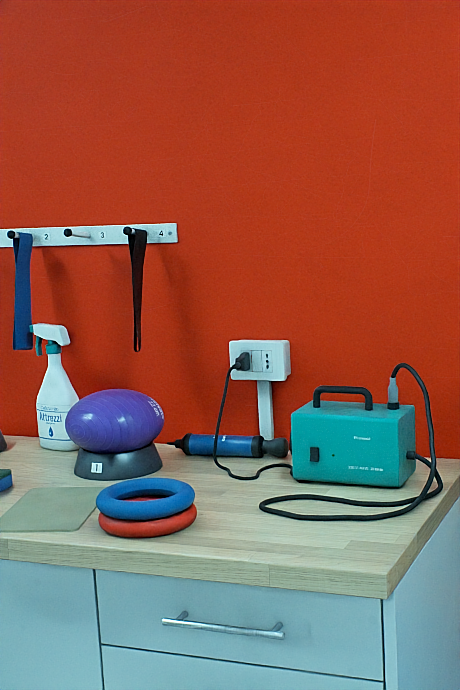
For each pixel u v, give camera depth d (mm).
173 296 2343
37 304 2478
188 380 2363
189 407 2373
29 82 2391
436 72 2053
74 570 1835
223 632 1695
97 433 2107
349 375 2220
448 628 1967
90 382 2458
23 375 2525
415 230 2118
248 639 1729
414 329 2152
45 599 1869
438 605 1890
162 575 1724
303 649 1694
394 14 2065
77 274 2425
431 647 1845
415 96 2076
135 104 2302
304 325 2239
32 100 2395
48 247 2442
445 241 2100
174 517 1796
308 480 2034
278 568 1643
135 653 1816
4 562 1889
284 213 2215
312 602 1675
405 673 1685
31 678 1909
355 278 2181
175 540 1768
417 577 1748
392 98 2093
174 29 2240
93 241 2388
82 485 2108
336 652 1673
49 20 2347
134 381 2414
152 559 1725
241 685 1748
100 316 2420
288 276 2235
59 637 1871
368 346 2194
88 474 2147
